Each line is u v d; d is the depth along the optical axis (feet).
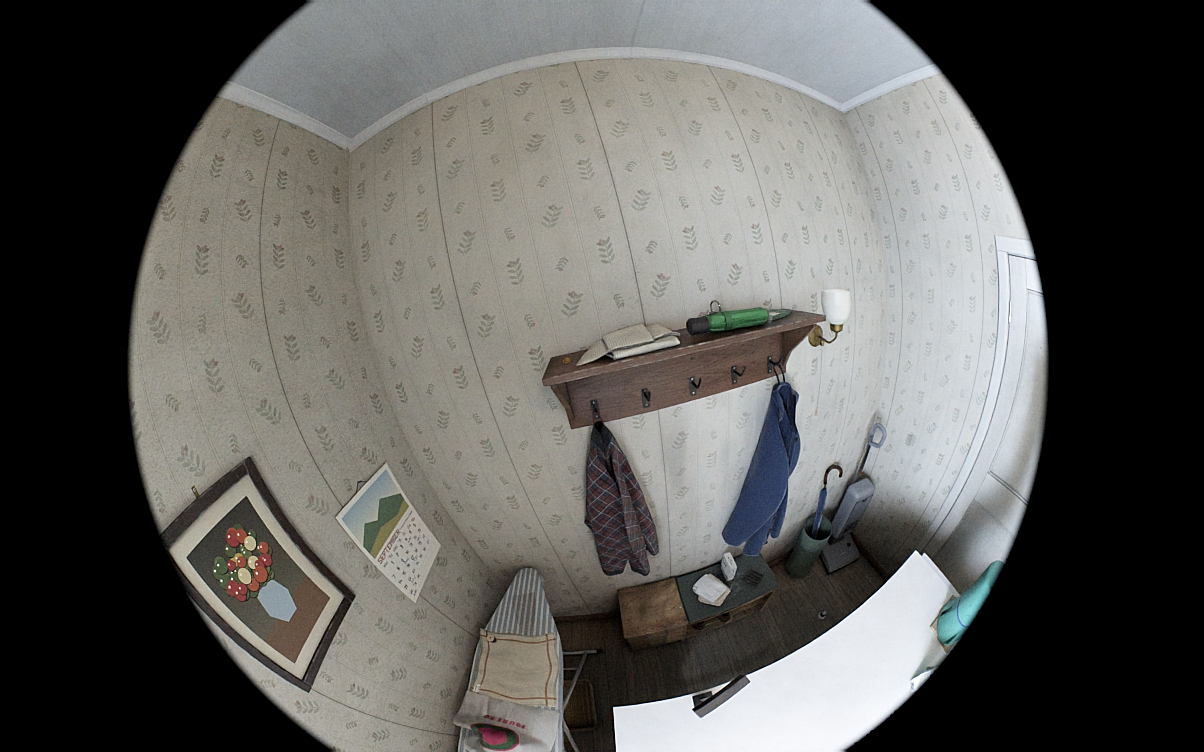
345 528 1.368
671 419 2.783
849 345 2.658
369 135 1.639
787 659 0.933
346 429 1.818
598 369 1.884
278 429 1.025
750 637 2.593
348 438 1.815
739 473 3.077
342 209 1.824
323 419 1.552
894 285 2.251
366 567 1.391
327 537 1.146
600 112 1.872
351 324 2.107
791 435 2.351
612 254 2.309
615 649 3.246
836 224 2.183
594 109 1.858
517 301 2.390
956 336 1.079
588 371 1.885
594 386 2.582
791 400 2.377
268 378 0.999
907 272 1.879
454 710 0.899
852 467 3.401
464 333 2.445
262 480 0.716
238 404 0.665
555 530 3.191
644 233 2.262
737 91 1.702
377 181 1.893
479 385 2.594
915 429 2.037
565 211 2.181
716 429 2.854
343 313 1.987
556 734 0.739
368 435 2.108
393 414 2.608
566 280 2.359
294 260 1.258
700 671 2.289
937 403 1.547
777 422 2.426
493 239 2.218
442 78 1.396
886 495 2.552
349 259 2.060
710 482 3.079
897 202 1.545
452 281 2.301
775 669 0.895
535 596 2.706
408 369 2.514
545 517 3.113
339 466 1.598
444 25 0.656
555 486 2.967
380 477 2.070
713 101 1.787
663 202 2.178
